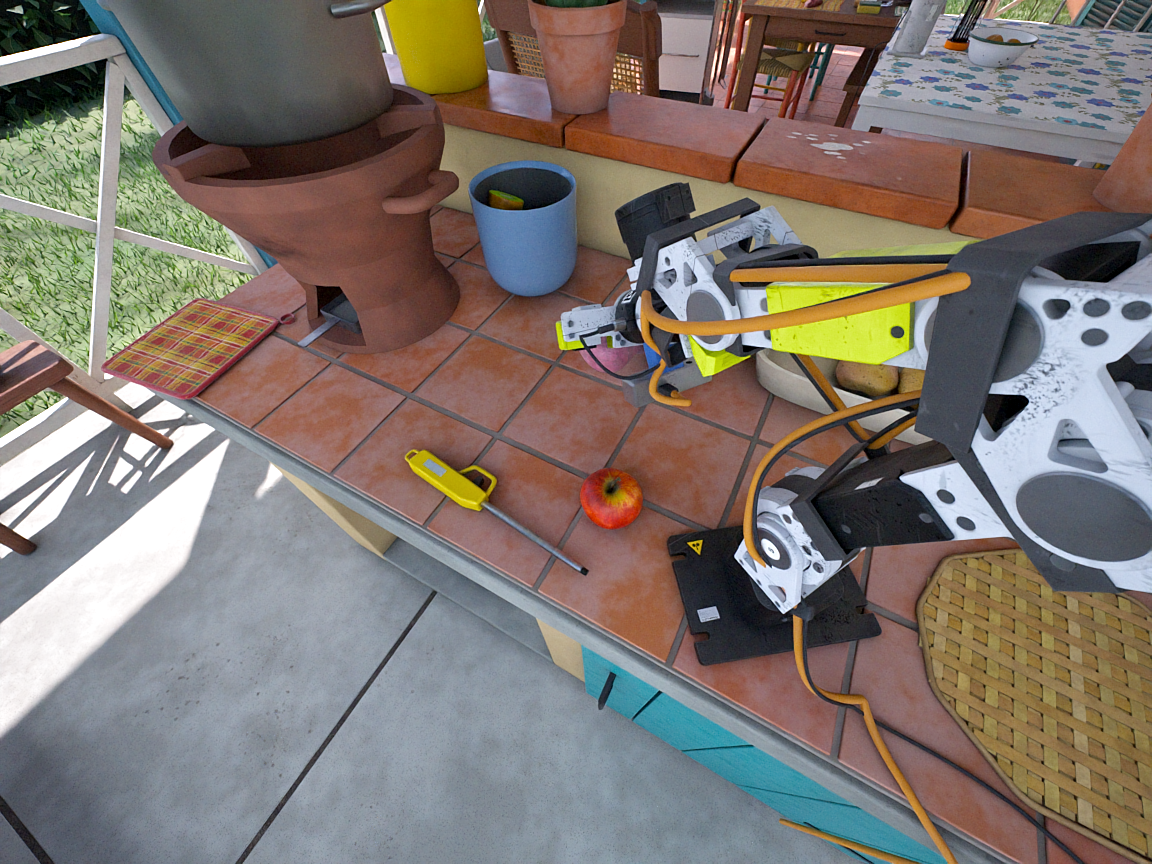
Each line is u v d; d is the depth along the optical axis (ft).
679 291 0.999
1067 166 1.887
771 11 7.137
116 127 4.482
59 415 4.907
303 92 1.430
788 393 1.937
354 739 3.434
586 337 1.293
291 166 2.127
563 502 1.707
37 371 4.046
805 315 0.598
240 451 5.079
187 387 2.066
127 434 5.251
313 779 3.291
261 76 1.360
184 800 3.232
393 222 1.789
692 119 2.259
